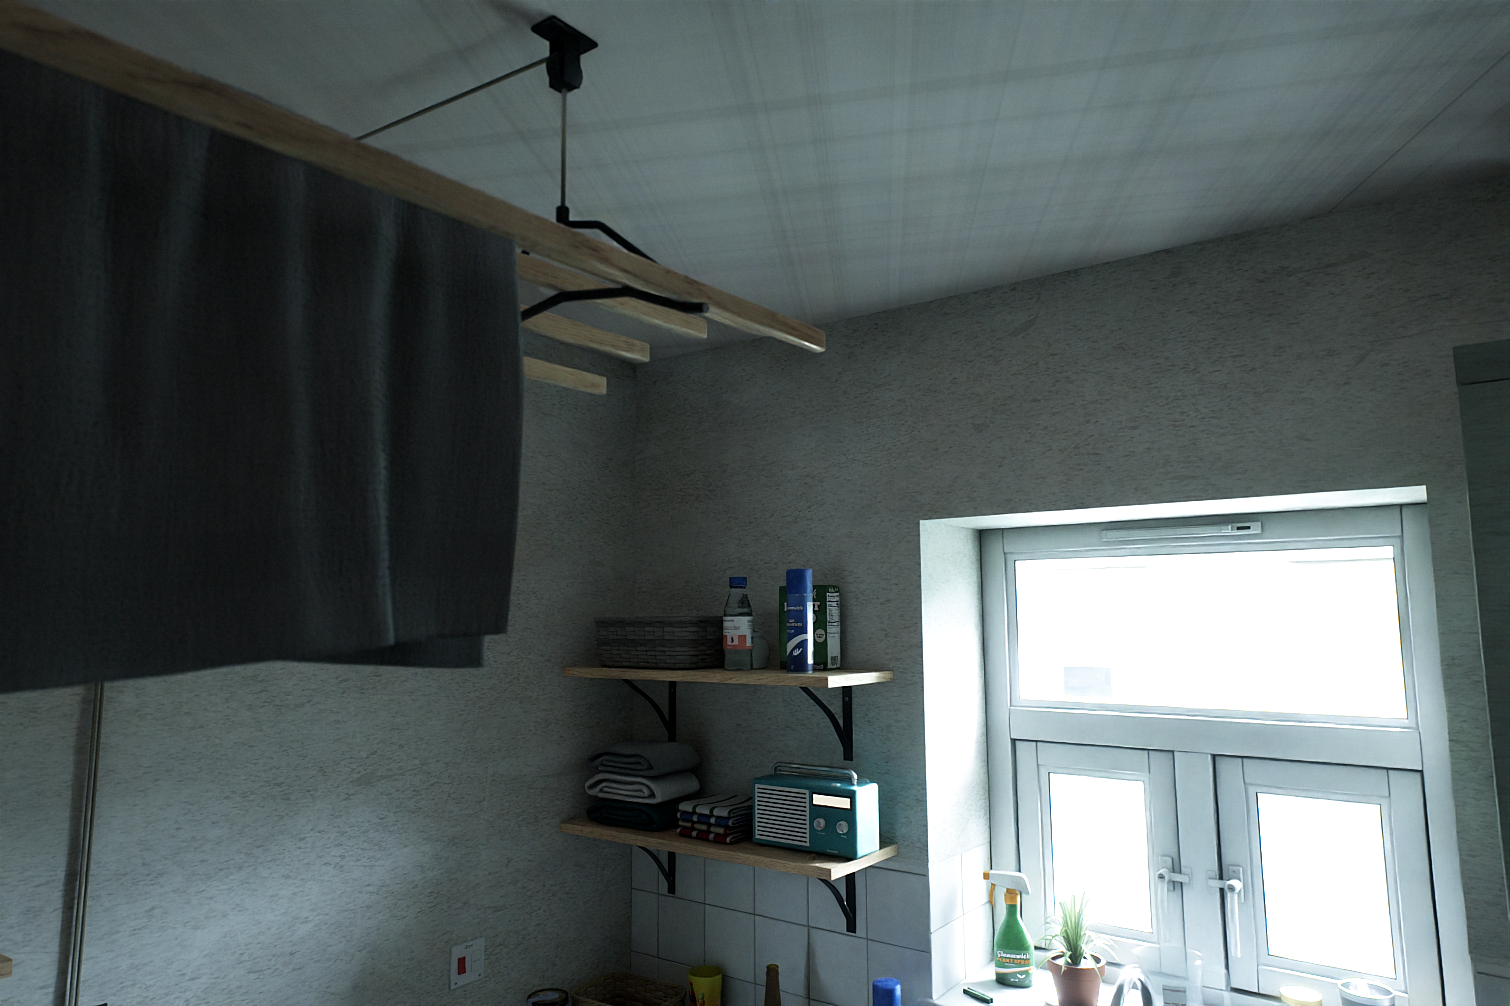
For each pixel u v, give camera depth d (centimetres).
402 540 83.1
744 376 247.0
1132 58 123.9
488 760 222.5
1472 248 160.2
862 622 220.7
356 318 78.2
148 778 168.3
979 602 235.3
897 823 211.4
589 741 246.9
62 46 58.2
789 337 115.9
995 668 232.9
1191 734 206.4
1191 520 209.9
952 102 133.8
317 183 77.9
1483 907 152.5
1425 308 163.2
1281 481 173.3
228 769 178.4
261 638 70.7
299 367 74.2
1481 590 128.6
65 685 62.6
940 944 207.6
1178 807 206.8
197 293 71.4
